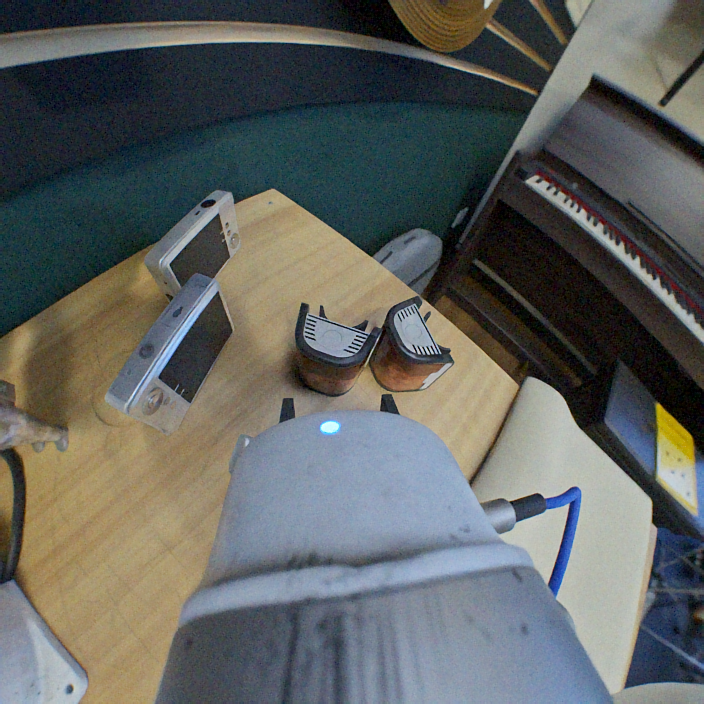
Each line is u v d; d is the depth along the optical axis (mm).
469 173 790
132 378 107
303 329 143
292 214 271
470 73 366
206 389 170
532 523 150
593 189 679
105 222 189
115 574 104
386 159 448
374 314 225
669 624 709
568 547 65
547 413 186
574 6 369
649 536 168
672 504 510
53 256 167
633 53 455
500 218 1073
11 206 122
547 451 167
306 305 152
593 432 638
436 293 1216
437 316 238
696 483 543
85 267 198
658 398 944
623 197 621
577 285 1007
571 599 133
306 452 61
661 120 460
